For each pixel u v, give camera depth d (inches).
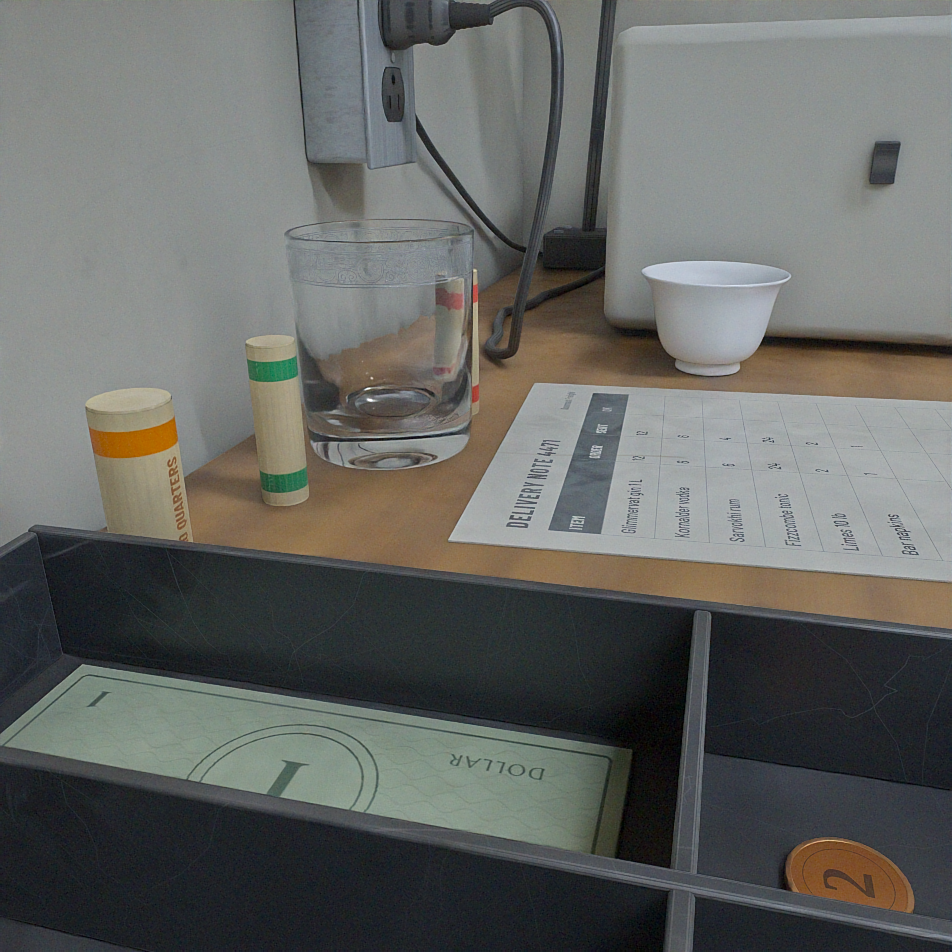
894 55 20.84
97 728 9.02
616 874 5.39
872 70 21.07
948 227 21.80
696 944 5.40
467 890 5.71
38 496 13.42
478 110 31.46
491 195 33.91
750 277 22.48
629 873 5.38
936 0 31.71
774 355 23.47
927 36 20.54
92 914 6.78
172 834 6.22
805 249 22.88
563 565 12.81
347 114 19.47
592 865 5.44
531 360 23.27
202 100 16.31
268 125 18.52
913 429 17.89
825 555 12.92
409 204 26.22
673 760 8.72
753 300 20.39
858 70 21.15
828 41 21.12
